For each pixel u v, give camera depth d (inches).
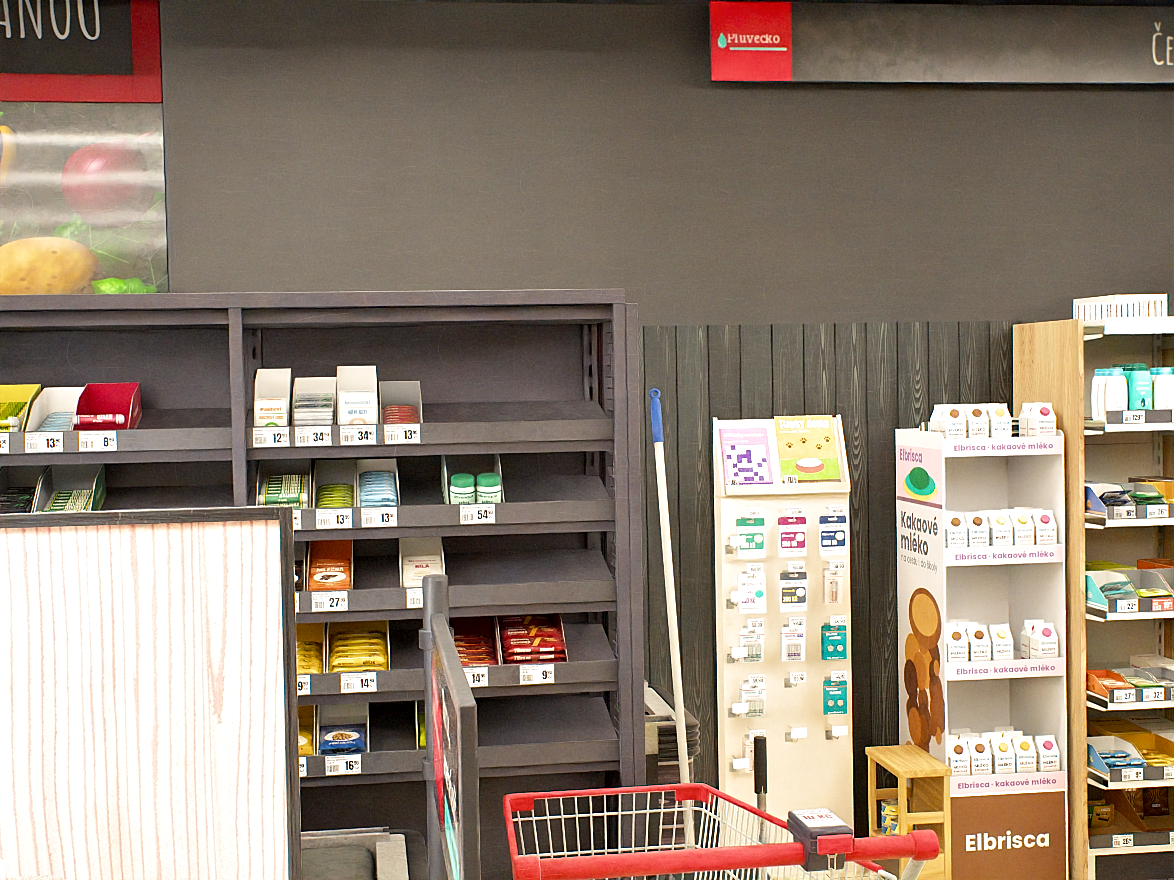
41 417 129.37
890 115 225.87
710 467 219.99
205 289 213.32
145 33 232.84
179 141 212.18
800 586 214.31
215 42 212.40
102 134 232.99
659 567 219.44
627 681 128.30
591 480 138.62
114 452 123.45
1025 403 211.69
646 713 181.71
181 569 96.57
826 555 218.17
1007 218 228.86
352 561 130.34
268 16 213.25
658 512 219.15
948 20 221.39
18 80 230.58
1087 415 225.08
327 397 128.98
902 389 223.46
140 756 96.63
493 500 127.95
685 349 218.91
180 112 212.07
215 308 123.31
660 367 218.48
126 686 96.37
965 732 215.40
